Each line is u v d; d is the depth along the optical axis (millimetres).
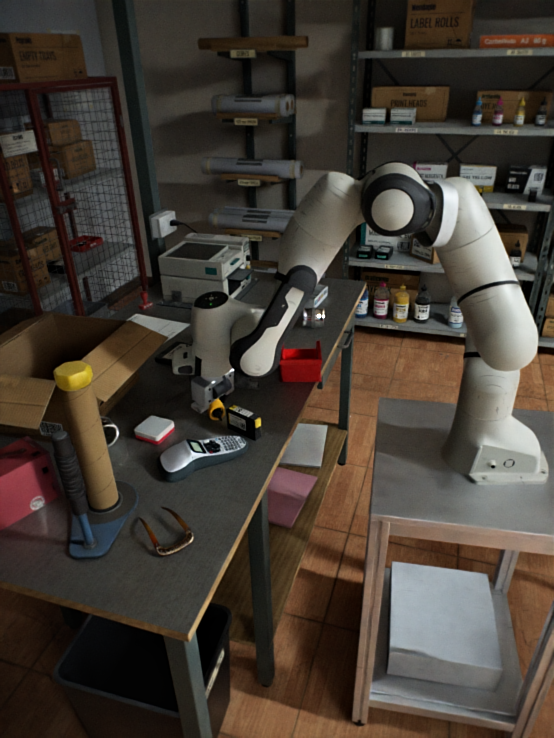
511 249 3144
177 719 1192
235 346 1066
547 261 3180
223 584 1653
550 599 1818
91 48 3443
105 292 3939
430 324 3368
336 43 3128
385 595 1668
